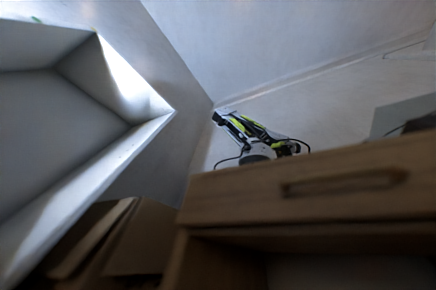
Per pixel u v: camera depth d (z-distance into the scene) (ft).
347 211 0.451
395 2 4.466
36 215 0.897
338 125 2.620
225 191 0.709
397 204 0.419
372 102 2.779
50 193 1.149
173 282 0.521
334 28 5.012
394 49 4.387
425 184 0.431
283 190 0.555
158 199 2.341
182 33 5.303
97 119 1.899
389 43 4.985
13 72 1.380
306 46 5.457
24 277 0.785
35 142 1.326
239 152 3.118
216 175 0.834
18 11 1.682
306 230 0.505
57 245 0.821
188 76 5.838
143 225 0.925
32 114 1.381
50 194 1.128
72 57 1.561
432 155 0.488
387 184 0.469
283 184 0.524
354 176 0.444
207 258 0.708
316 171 0.607
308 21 4.897
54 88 1.618
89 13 2.604
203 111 5.769
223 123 1.770
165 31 5.278
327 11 4.687
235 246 0.982
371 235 0.488
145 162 2.402
